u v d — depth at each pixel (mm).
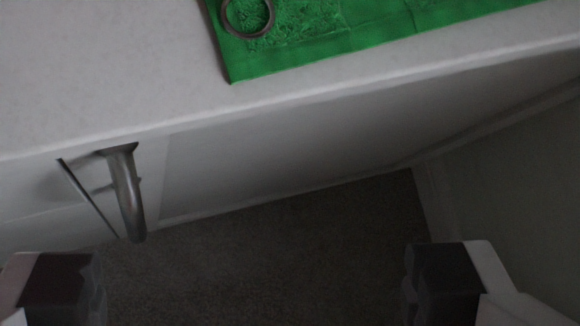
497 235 982
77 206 523
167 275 1077
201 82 267
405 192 1177
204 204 895
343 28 279
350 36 278
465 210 1059
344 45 277
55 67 258
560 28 302
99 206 559
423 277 114
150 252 1079
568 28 303
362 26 280
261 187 865
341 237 1141
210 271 1091
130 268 1069
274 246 1118
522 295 109
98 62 261
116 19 265
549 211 845
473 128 787
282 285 1109
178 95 264
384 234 1156
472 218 1043
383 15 283
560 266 849
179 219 971
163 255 1082
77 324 109
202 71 268
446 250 120
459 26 293
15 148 250
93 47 262
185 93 265
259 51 270
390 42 285
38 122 253
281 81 273
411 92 453
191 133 397
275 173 741
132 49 264
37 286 111
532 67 481
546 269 880
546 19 302
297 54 273
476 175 1001
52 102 255
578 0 307
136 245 1077
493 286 111
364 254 1144
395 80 292
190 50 269
